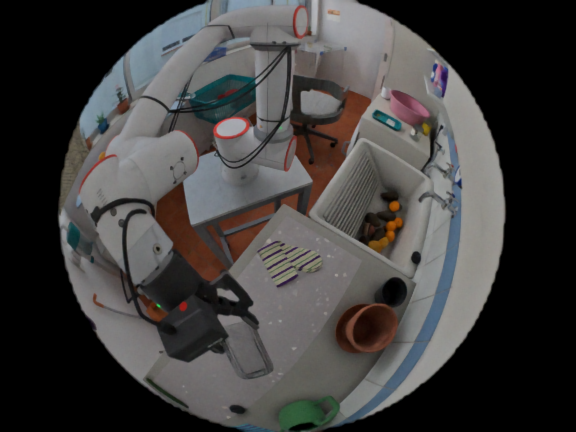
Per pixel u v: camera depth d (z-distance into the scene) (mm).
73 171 484
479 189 64
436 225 649
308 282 596
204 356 460
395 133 1071
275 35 285
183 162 250
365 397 294
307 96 1769
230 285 243
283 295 576
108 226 147
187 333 143
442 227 582
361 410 224
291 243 660
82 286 489
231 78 1732
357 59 2417
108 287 890
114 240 152
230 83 1831
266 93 428
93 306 487
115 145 232
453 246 439
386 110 1218
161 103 260
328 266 622
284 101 433
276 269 609
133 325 809
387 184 1098
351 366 448
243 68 1819
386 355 426
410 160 1124
